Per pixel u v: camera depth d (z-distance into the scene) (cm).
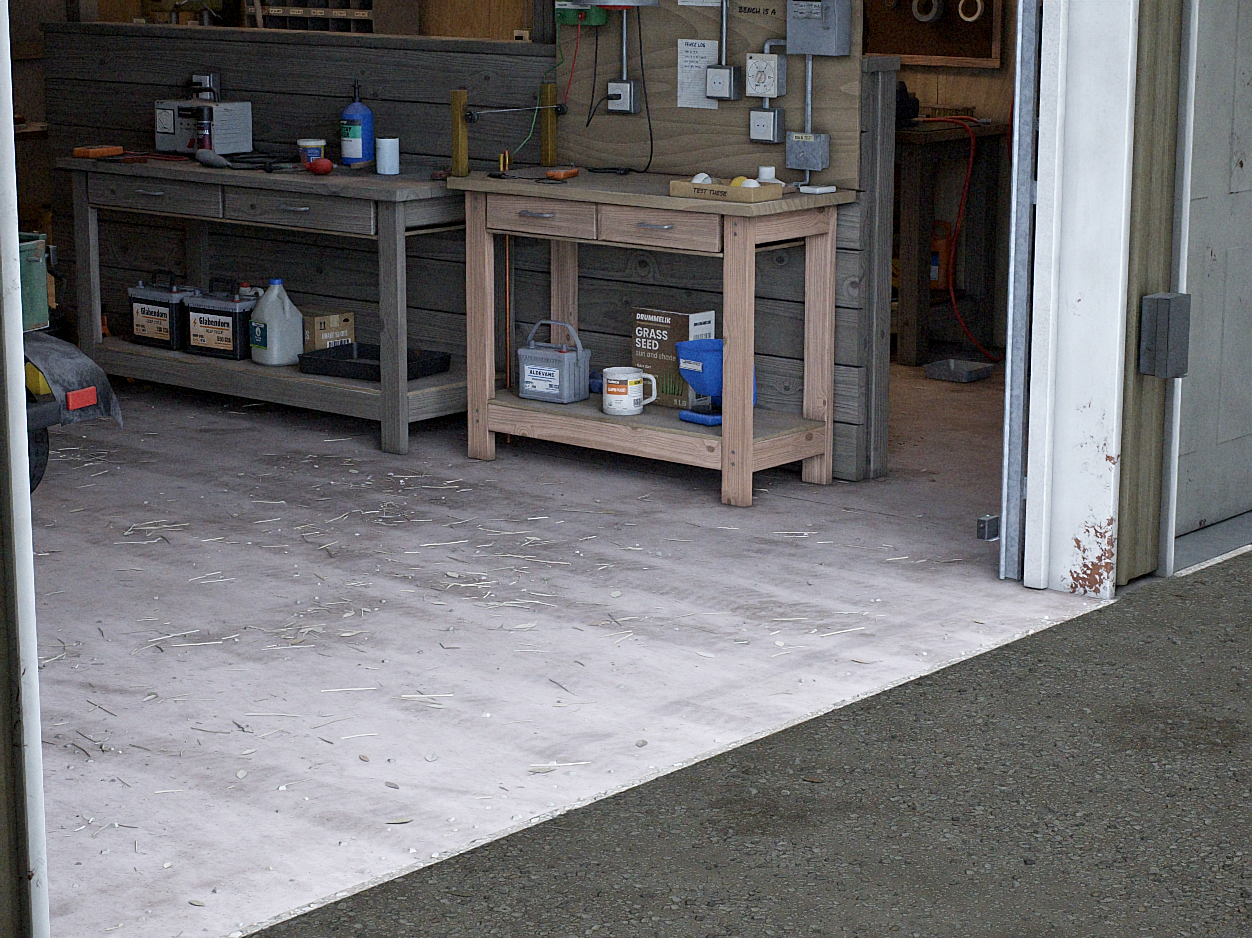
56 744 563.8
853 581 700.4
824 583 698.3
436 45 905.0
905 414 930.1
